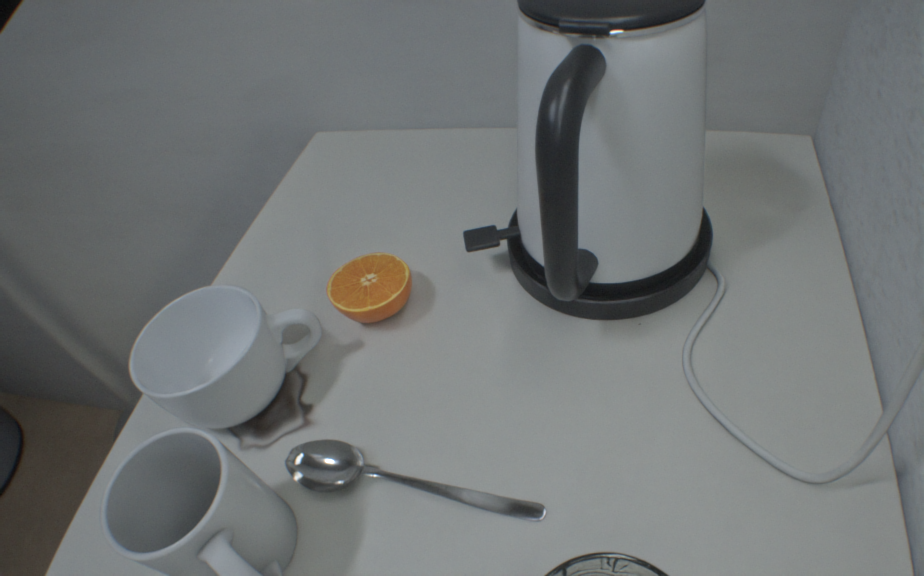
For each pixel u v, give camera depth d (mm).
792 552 322
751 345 414
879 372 393
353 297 440
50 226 902
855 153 456
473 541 346
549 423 391
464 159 596
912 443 336
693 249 441
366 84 608
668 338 425
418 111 629
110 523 274
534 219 413
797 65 514
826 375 392
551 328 443
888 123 390
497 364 426
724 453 365
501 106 609
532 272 458
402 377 428
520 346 435
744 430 373
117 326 1163
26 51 596
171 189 789
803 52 502
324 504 370
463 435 392
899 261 370
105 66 618
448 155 604
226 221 831
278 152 707
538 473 369
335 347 453
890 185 387
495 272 487
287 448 399
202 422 379
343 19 547
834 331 414
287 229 555
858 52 446
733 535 332
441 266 498
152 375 389
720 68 532
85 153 746
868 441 283
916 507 322
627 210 372
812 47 496
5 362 1468
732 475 355
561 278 345
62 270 1013
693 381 393
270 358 390
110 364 1334
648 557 330
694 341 421
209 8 547
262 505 314
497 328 448
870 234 422
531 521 350
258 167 732
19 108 679
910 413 342
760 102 553
